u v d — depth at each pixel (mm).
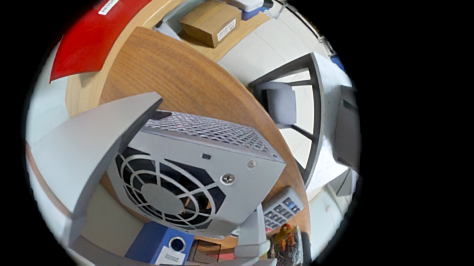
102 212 205
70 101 216
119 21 62
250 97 84
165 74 95
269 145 55
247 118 92
